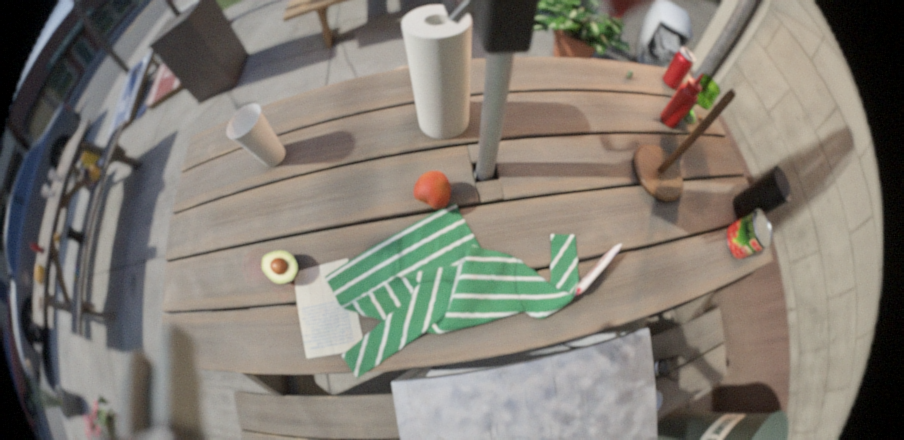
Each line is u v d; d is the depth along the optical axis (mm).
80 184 1303
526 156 641
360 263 588
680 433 804
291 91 1770
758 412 664
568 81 710
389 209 622
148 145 1848
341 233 613
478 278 547
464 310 534
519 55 1736
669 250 555
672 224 572
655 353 771
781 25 298
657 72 727
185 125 1830
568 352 539
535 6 242
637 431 466
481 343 533
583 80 711
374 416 783
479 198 618
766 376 678
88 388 1147
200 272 609
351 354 536
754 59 567
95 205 1199
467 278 546
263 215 640
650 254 557
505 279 559
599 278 552
